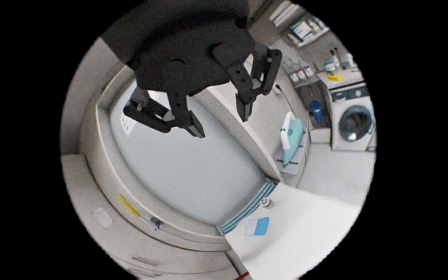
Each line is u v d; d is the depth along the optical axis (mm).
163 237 193
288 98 536
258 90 72
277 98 463
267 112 416
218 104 230
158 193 246
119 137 183
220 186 324
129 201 170
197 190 297
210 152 313
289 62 457
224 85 341
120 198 93
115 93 120
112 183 125
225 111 235
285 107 495
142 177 227
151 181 241
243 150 354
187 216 272
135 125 221
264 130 404
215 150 319
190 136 293
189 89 51
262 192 318
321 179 306
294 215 100
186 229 176
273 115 433
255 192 383
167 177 265
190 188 289
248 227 189
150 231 165
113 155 124
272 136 424
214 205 316
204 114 307
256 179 380
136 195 140
